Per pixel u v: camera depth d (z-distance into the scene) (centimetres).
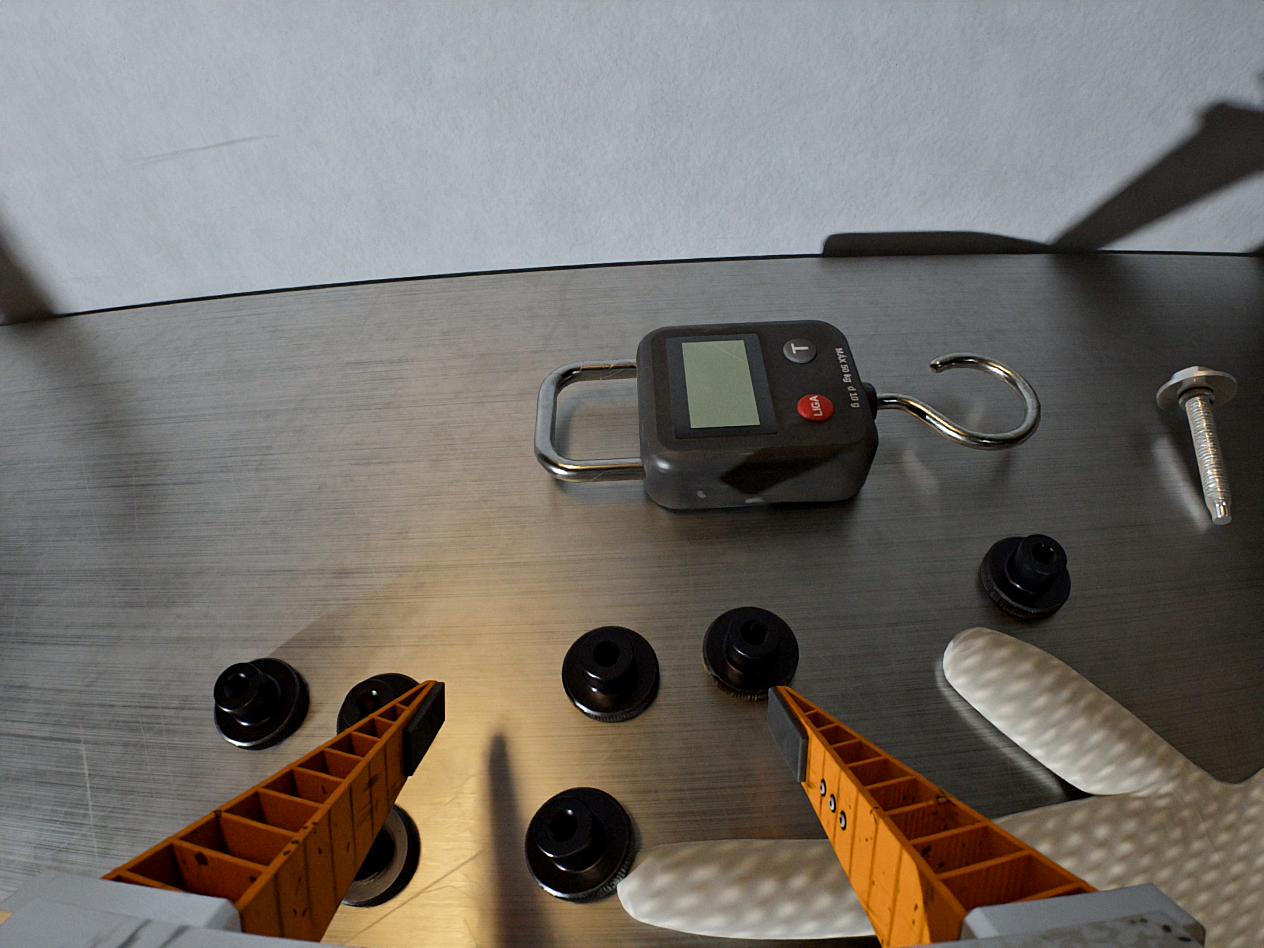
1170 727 19.2
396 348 31.8
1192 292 32.3
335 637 22.7
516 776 19.7
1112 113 28.9
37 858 17.9
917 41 26.8
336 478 27.1
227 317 34.2
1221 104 28.1
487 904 17.5
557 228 33.8
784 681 20.6
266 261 34.4
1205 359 29.2
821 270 34.1
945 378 29.0
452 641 22.5
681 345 26.5
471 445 27.9
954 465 26.1
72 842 18.3
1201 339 30.1
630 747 20.1
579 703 20.5
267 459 27.9
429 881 17.9
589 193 32.3
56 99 26.5
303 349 32.2
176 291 35.5
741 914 16.2
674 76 28.0
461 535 25.2
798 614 22.6
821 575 23.5
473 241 34.1
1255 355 29.3
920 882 9.0
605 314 32.6
